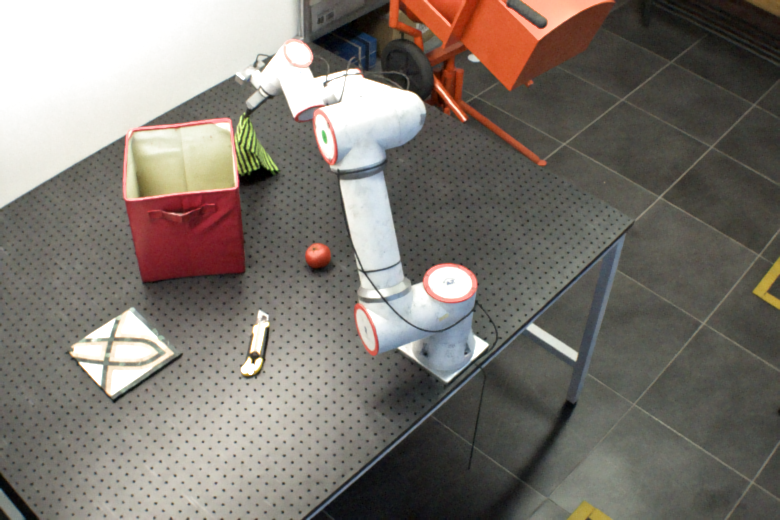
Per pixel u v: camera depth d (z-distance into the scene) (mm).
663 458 2978
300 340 2239
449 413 3105
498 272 2417
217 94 2945
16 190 2560
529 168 2720
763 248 3712
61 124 2573
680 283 3557
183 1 2691
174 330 2247
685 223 3806
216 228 2268
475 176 2686
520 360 3273
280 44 3116
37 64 2400
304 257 2437
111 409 2070
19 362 2153
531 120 4273
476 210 2583
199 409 2089
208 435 2034
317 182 2649
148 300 2314
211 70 2933
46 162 2598
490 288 2376
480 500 2865
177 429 2041
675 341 3345
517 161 2741
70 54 2471
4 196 2535
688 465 2957
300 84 2263
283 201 2589
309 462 2000
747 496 2863
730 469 2942
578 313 3436
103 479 1935
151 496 1913
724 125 4318
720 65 4706
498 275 2409
